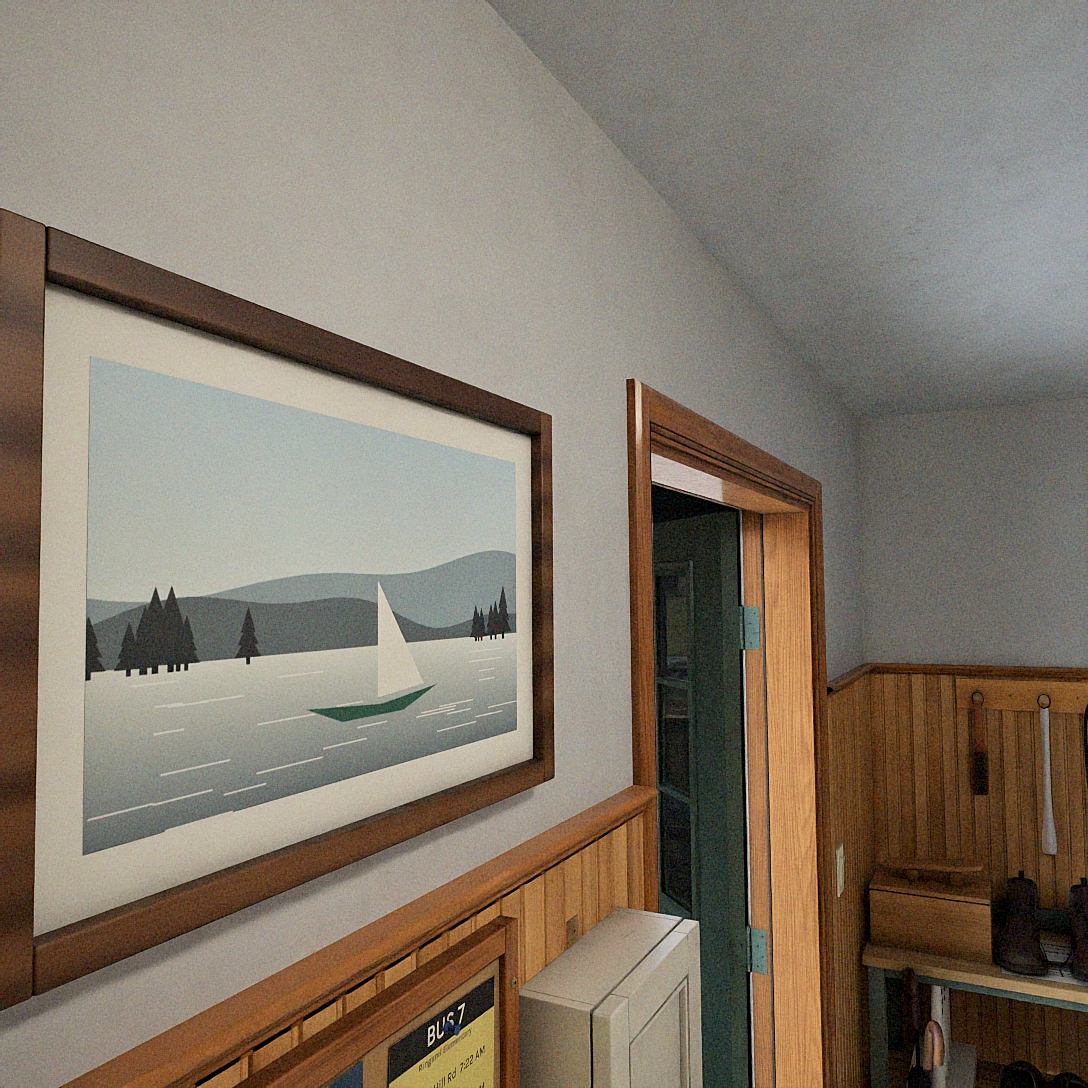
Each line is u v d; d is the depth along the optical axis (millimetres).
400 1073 615
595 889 940
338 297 622
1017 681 2594
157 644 460
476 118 797
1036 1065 2554
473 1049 698
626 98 985
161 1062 445
